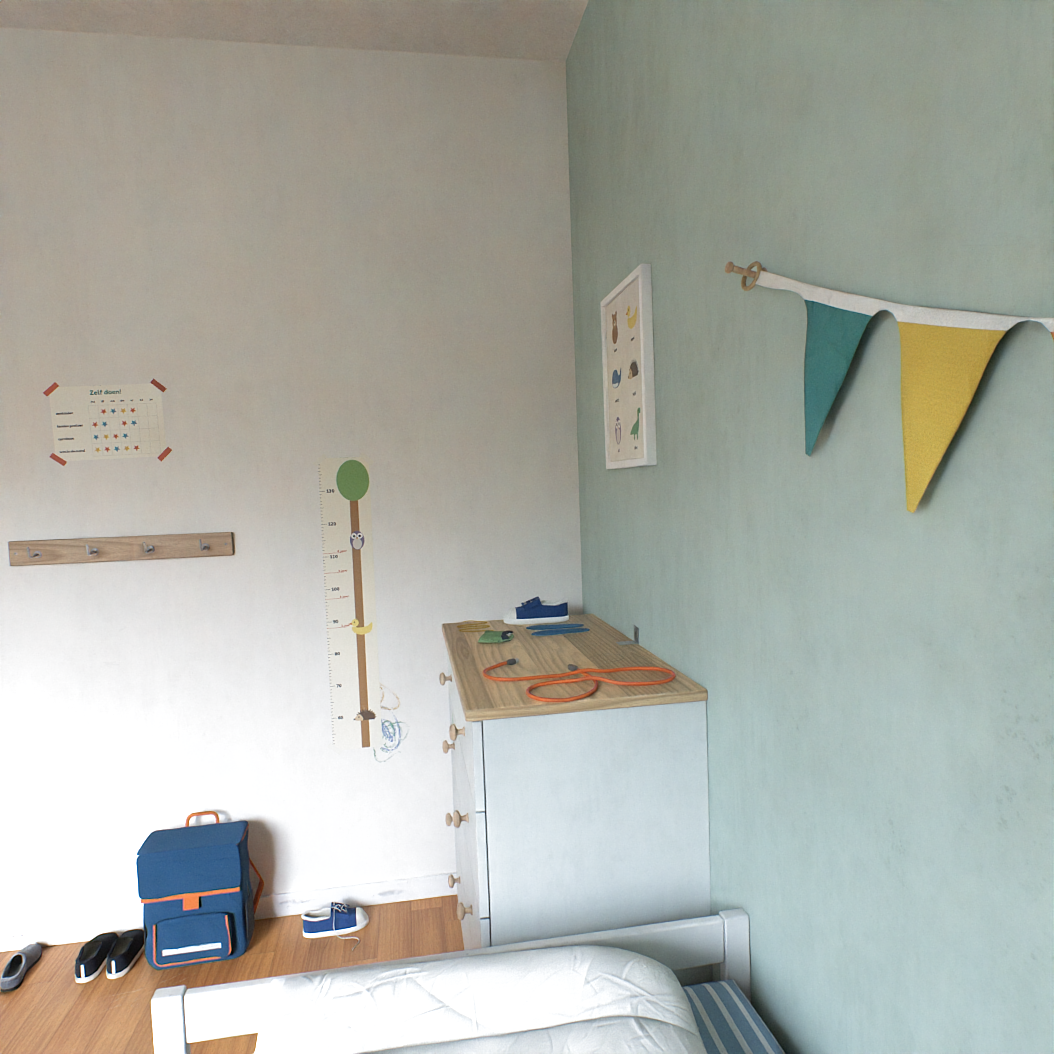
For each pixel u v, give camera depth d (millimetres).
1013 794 694
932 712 797
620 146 1785
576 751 1372
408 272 2245
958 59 720
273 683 2243
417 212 2240
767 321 1114
